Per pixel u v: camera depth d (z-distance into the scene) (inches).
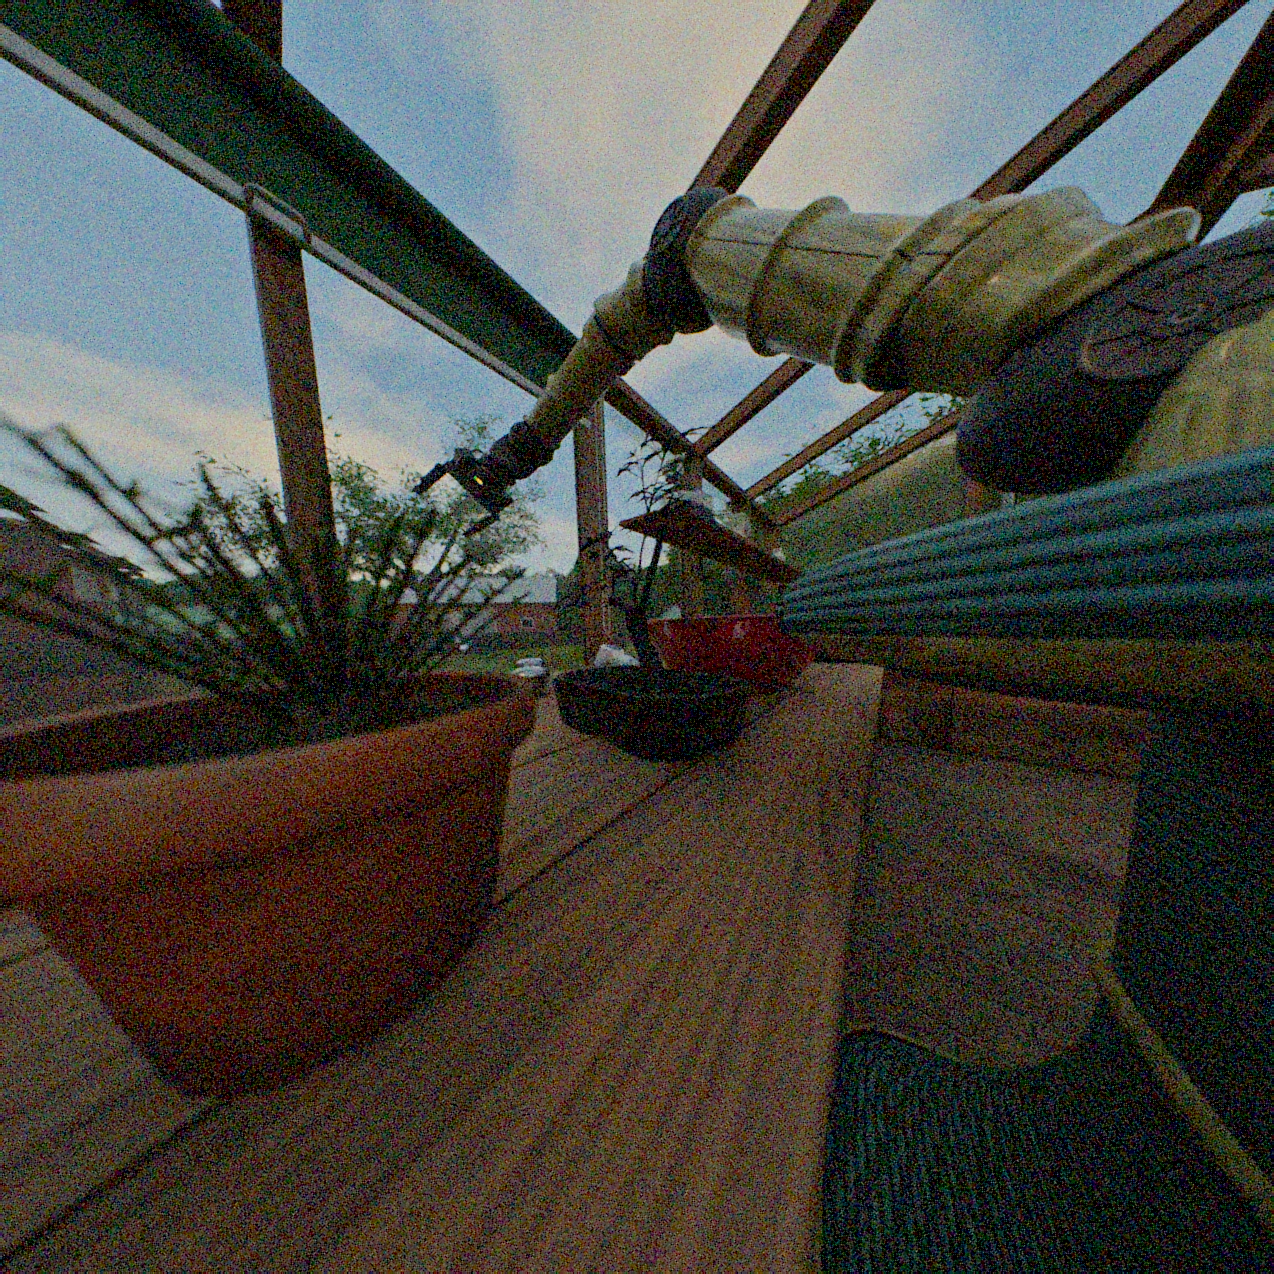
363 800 2.26
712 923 4.17
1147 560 2.26
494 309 23.36
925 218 6.68
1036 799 48.17
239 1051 2.51
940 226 6.66
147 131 12.34
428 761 2.58
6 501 2.42
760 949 3.82
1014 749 62.54
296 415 16.44
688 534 39.46
